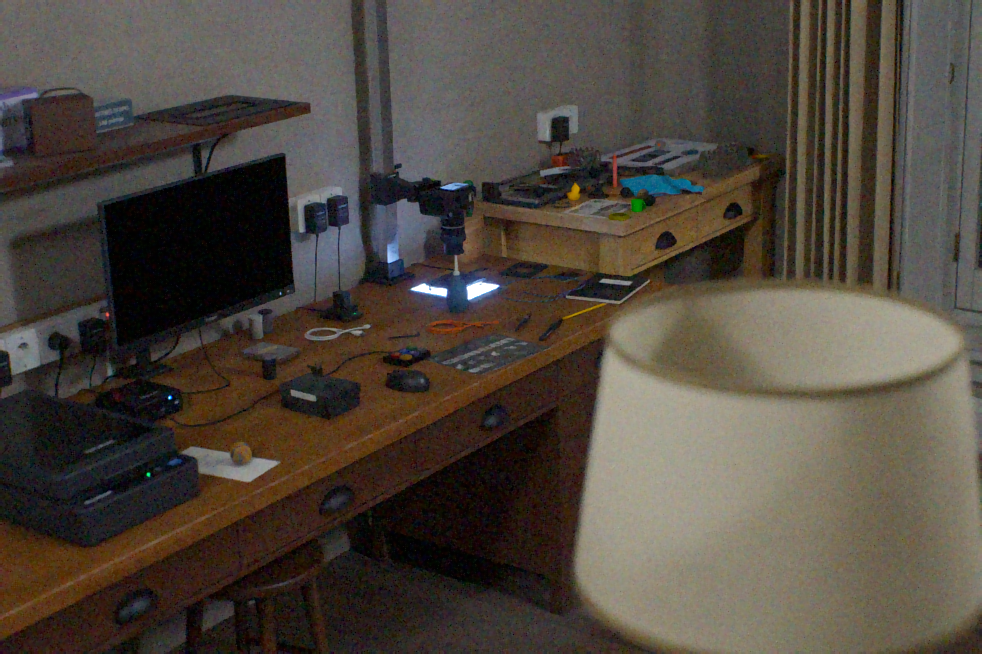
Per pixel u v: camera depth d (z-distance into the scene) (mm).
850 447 1301
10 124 3298
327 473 3223
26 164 3197
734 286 1576
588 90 5163
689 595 1348
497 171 4832
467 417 3655
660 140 5187
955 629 1371
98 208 3299
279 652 3997
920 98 4761
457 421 3626
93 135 3295
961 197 5122
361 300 4207
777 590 1320
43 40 3435
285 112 3688
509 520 4146
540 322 3987
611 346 1418
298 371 3699
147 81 3684
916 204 4860
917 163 4818
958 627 1374
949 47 4855
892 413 1308
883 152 4639
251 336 3929
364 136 4321
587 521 1462
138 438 3012
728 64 5212
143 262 3406
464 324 3991
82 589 2747
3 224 3424
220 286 3600
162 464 3015
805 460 1301
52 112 3246
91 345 3558
